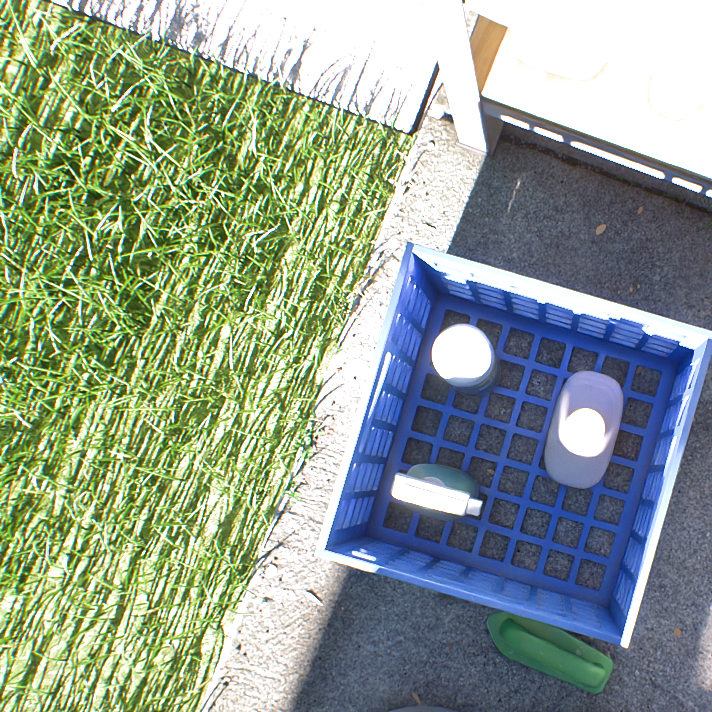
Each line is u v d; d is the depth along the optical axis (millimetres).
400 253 1497
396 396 1400
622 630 1222
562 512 1478
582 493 1486
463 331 1270
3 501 1476
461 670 1478
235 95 1486
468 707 1477
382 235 1497
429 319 1486
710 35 709
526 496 1479
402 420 1482
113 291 1487
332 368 1492
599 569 1483
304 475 1487
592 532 1484
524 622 1445
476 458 1488
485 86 1287
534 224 1498
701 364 1211
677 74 790
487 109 1323
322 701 1477
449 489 1216
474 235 1497
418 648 1479
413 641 1480
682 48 752
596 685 1405
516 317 1486
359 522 1413
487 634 1480
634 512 1478
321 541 1205
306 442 1488
